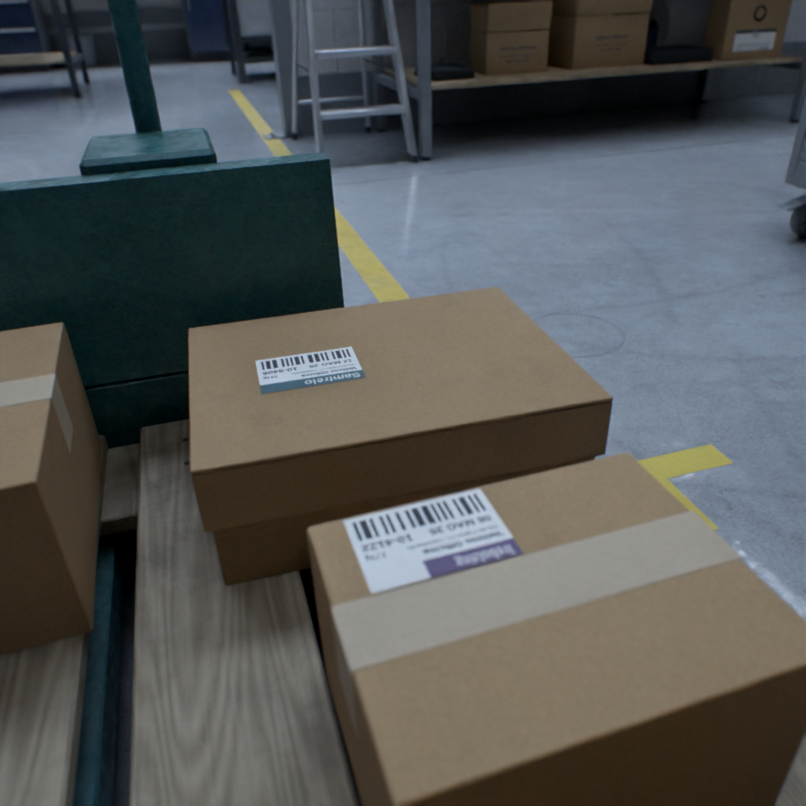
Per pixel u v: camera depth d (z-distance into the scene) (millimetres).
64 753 501
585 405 633
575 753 338
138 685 548
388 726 346
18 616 562
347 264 1756
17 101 4532
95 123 3701
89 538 655
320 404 641
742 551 854
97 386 852
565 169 2525
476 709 353
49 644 585
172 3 6673
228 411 636
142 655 572
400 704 356
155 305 830
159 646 579
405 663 377
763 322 1398
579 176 2433
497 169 2557
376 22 3019
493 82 2689
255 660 564
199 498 574
